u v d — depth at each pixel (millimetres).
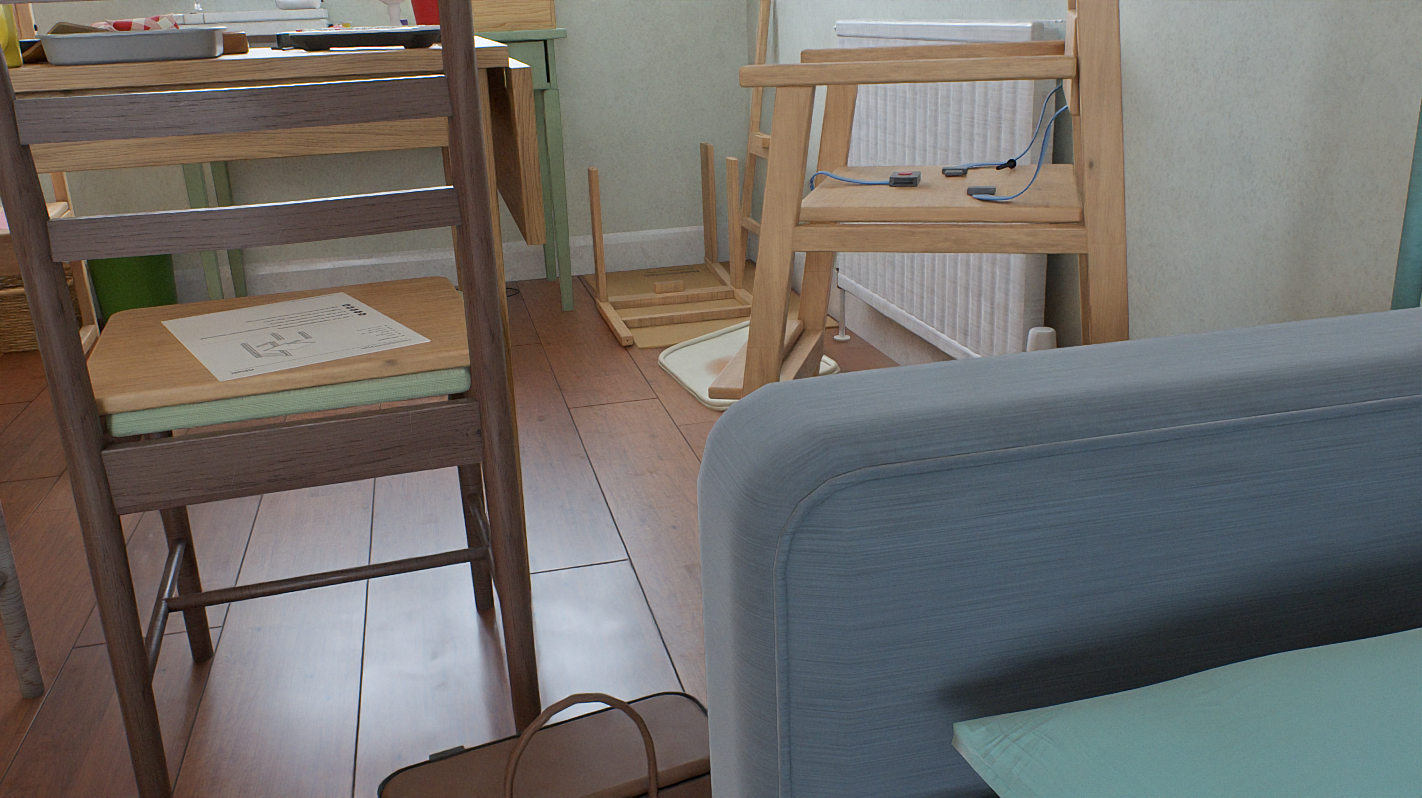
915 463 543
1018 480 551
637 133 3644
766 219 1331
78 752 1379
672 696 1063
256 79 1390
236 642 1606
